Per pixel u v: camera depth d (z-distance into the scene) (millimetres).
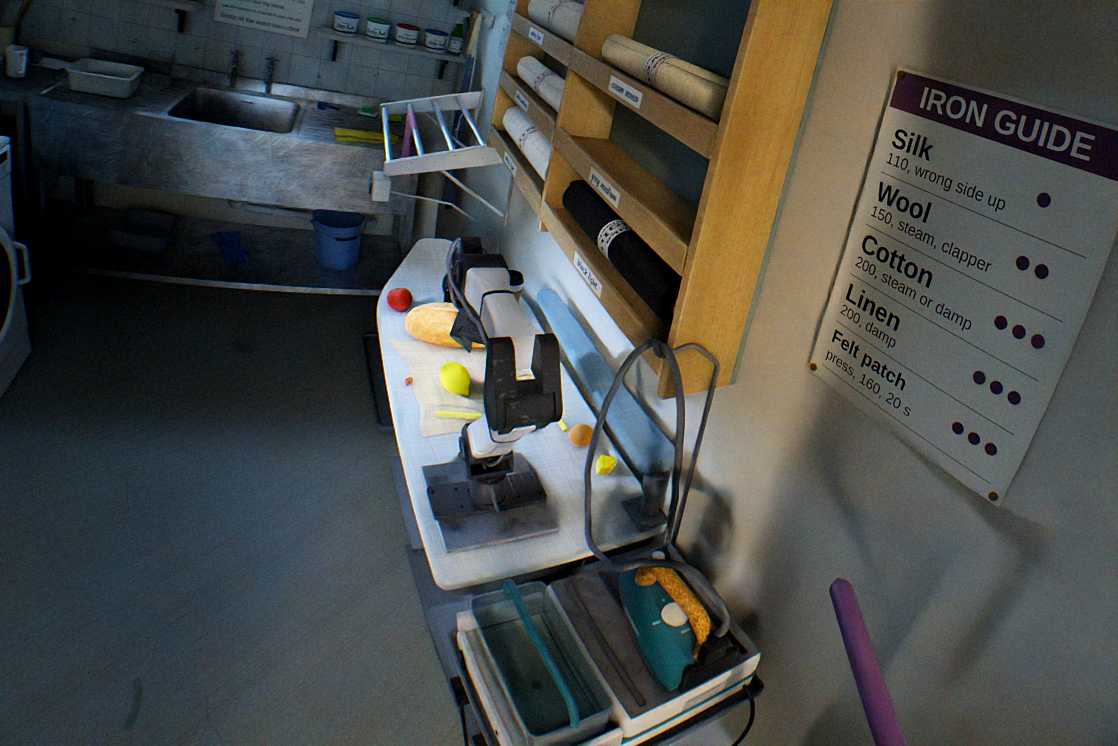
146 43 1557
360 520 1116
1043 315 511
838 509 633
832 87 777
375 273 2148
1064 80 550
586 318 1202
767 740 603
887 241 661
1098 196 498
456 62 2664
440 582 526
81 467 662
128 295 1304
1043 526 455
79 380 865
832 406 676
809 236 759
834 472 651
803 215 774
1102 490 428
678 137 773
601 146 1125
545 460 857
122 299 1266
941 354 580
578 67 1077
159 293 1430
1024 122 568
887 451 605
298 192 1753
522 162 1347
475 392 960
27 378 728
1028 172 554
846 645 263
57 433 681
